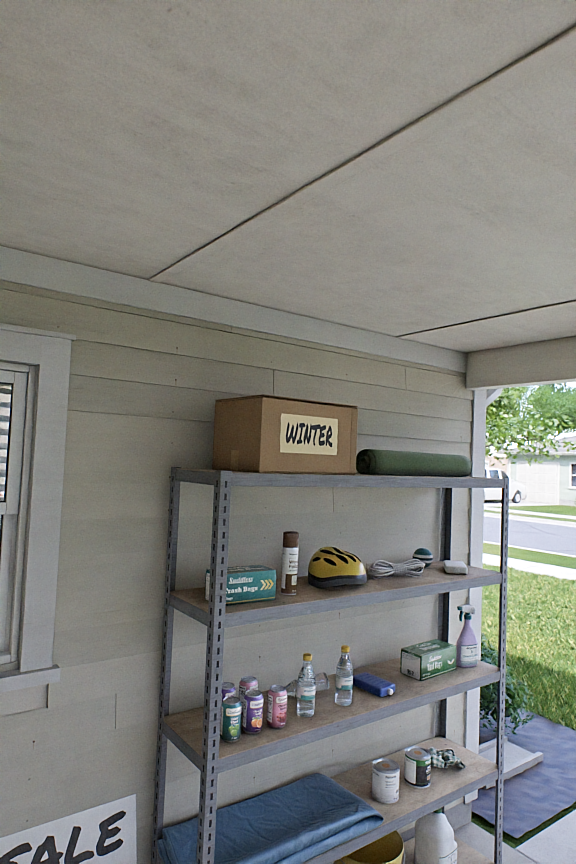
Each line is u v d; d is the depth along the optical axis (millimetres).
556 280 1799
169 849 1872
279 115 997
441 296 2016
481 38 800
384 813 2157
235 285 1985
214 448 2029
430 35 798
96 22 800
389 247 1581
